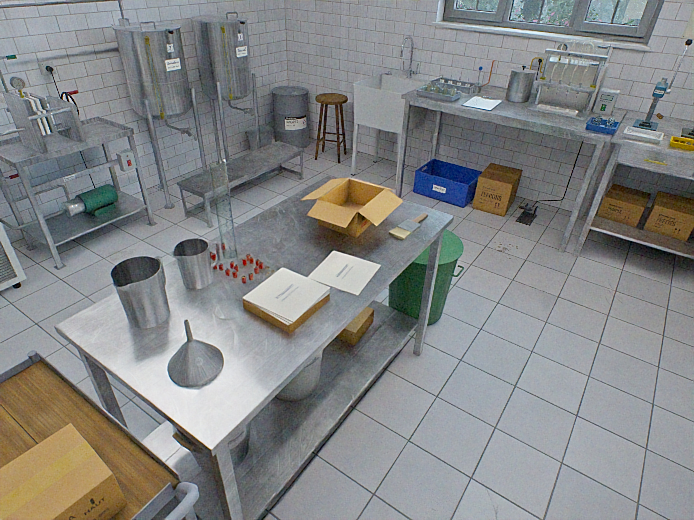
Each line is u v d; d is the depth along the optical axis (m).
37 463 0.957
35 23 2.918
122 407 2.139
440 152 4.366
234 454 1.610
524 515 1.782
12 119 2.997
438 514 1.776
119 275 1.344
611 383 2.347
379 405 2.191
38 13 2.914
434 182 3.938
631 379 2.373
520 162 3.969
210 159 4.508
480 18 3.719
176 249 1.497
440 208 3.886
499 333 2.631
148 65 3.157
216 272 1.609
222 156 4.625
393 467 1.932
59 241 2.975
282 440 1.778
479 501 1.823
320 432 1.812
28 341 2.470
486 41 3.678
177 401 1.153
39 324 2.580
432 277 2.152
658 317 2.790
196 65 4.005
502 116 3.137
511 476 1.914
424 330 2.361
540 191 3.985
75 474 0.939
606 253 3.375
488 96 3.535
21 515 0.870
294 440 1.780
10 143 2.890
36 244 3.250
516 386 2.314
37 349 2.424
